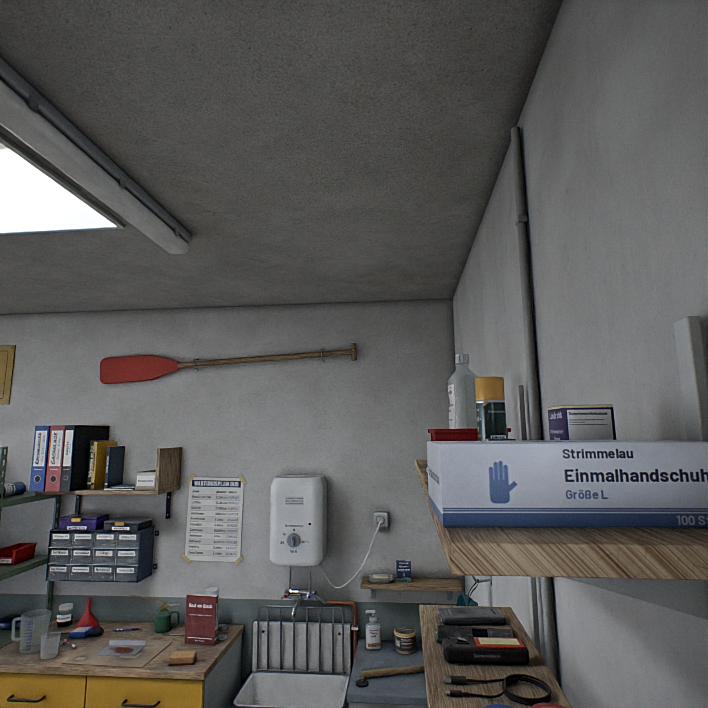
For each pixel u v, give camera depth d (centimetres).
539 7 82.6
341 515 251.6
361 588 231.9
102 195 129.6
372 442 255.8
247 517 256.2
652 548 29.9
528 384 100.8
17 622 248.7
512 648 87.7
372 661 217.4
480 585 188.8
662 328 52.8
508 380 129.8
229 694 227.5
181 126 113.5
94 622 245.9
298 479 237.2
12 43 89.2
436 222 166.7
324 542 239.0
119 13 83.0
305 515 232.6
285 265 208.0
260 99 104.5
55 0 80.4
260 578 250.7
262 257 198.3
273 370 267.1
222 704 218.8
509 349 127.7
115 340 279.1
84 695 202.9
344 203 152.2
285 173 134.4
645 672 58.7
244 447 262.1
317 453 257.7
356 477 253.8
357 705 191.3
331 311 269.0
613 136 63.6
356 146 122.0
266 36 88.0
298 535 231.5
